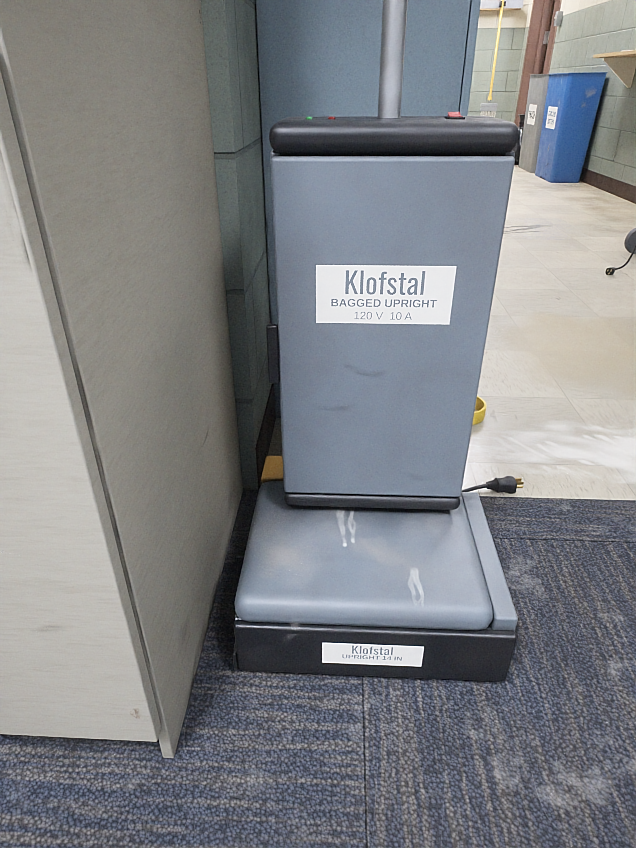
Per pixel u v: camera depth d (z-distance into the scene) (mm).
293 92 1031
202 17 746
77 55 404
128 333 512
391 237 635
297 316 689
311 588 728
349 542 801
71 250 401
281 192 617
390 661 745
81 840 614
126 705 602
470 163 593
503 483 1117
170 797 651
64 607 528
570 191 4250
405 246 640
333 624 721
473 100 6649
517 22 6249
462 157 592
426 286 661
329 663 754
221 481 930
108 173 461
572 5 4957
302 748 698
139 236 534
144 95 539
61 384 405
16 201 342
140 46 526
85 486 452
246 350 988
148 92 549
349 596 717
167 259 620
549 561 968
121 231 491
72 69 397
